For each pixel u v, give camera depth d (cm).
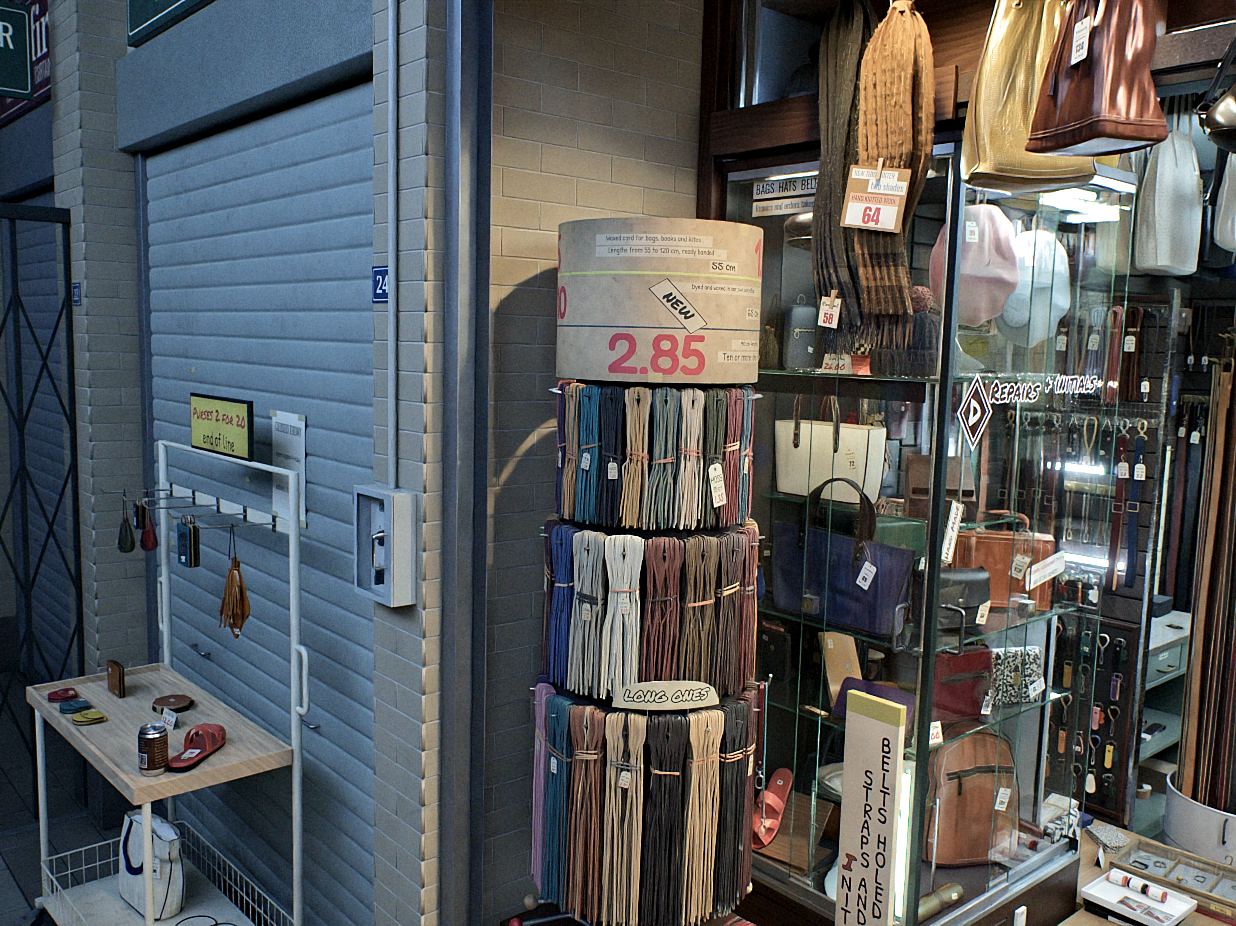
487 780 242.9
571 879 218.4
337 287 266.3
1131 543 325.0
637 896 214.0
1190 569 455.0
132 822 312.1
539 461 242.7
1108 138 151.6
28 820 397.5
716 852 219.0
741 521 232.3
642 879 213.8
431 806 233.7
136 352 381.1
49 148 438.1
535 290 236.8
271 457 303.5
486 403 225.7
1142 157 321.8
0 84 366.1
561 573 217.2
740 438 216.3
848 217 204.6
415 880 236.0
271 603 311.0
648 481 207.3
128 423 382.1
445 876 235.4
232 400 283.8
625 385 210.0
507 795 247.2
